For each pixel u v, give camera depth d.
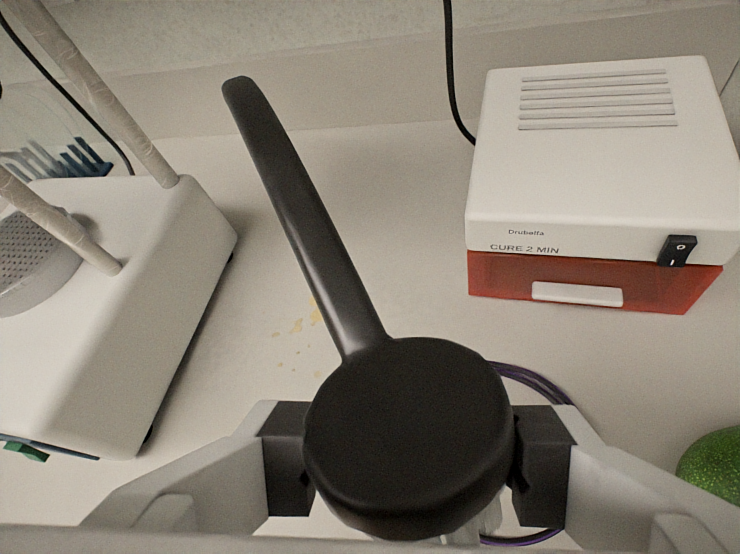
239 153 0.557
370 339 0.094
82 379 0.278
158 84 0.539
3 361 0.287
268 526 0.288
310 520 0.285
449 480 0.063
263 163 0.112
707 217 0.225
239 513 0.074
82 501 0.327
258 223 0.470
